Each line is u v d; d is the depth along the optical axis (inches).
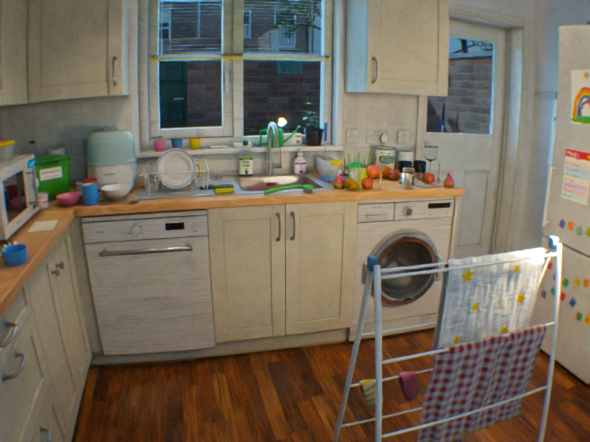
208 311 87.55
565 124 80.64
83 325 79.39
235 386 84.21
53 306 62.60
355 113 108.54
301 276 92.01
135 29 90.13
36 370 50.80
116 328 83.54
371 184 90.85
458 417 43.84
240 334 91.83
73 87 78.84
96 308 81.38
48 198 80.01
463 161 128.37
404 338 102.14
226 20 99.50
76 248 78.24
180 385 83.54
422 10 91.42
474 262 44.66
